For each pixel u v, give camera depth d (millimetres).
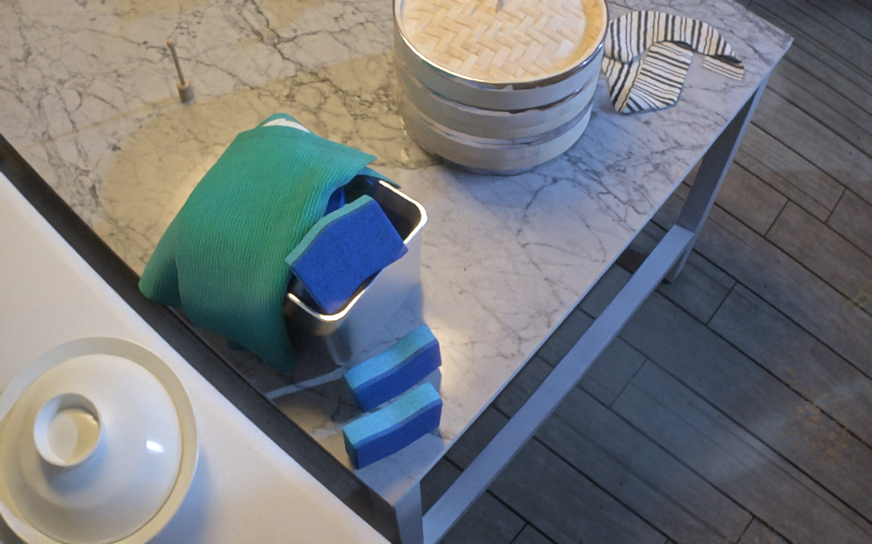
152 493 647
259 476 708
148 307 1790
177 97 1124
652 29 1185
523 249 1009
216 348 946
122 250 1007
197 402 740
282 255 816
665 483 1608
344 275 809
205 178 888
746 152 1998
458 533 1565
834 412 1672
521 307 973
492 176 1059
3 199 846
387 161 1070
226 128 1097
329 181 829
